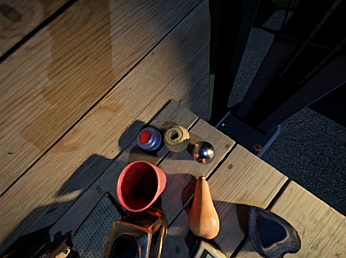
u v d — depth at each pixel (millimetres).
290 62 394
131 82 276
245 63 1334
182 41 312
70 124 235
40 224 340
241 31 559
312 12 292
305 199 237
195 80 477
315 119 962
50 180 278
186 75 414
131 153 382
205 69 481
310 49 340
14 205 252
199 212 227
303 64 377
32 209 290
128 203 242
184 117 379
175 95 439
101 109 263
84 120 251
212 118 1200
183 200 294
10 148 191
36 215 310
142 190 311
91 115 255
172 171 327
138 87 299
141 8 205
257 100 627
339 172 813
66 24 156
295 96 471
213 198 279
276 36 371
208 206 235
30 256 346
